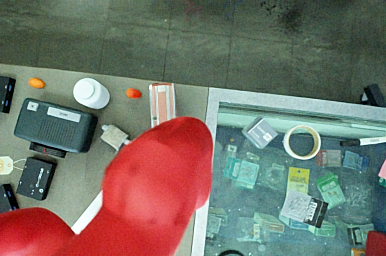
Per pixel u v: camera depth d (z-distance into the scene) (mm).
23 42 1607
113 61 1610
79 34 1621
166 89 549
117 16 1641
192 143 260
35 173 610
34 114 586
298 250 1527
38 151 590
